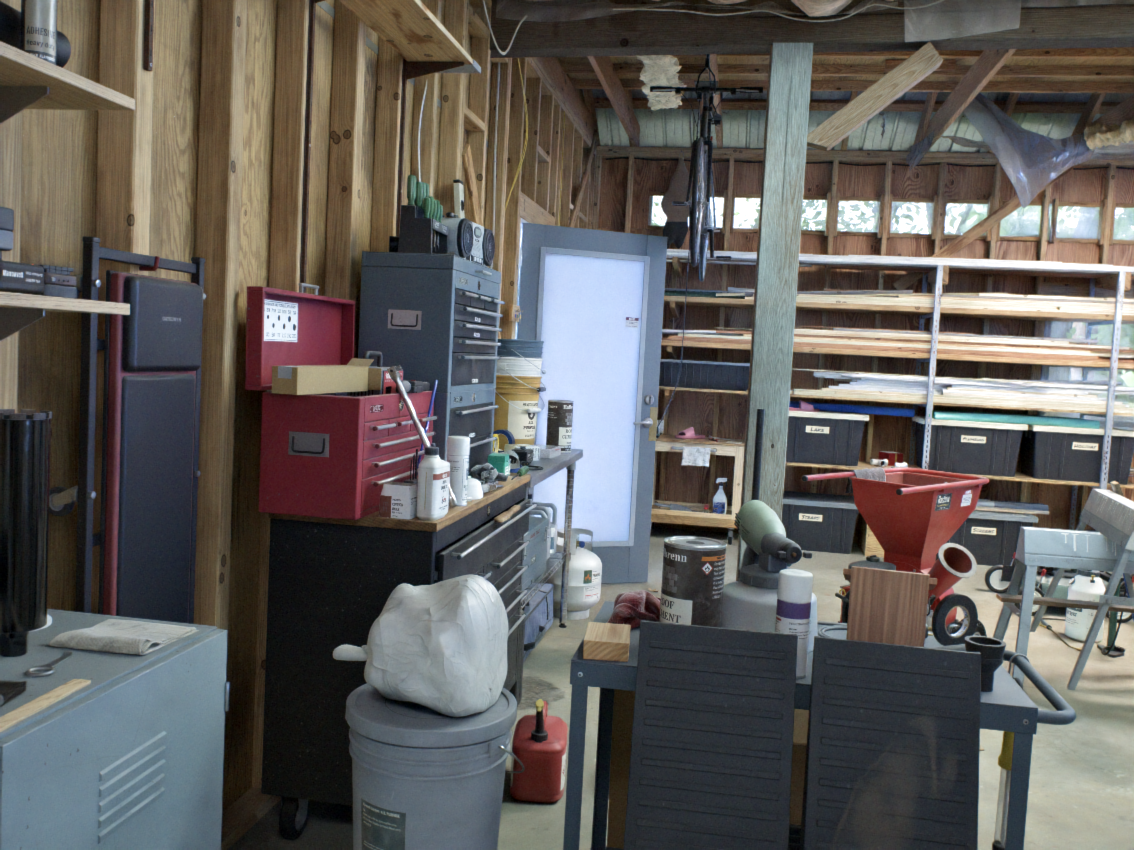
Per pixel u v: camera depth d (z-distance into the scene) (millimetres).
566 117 7084
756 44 4622
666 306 8433
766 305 4646
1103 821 3250
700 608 2065
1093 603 4545
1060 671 4892
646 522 6272
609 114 8352
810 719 1844
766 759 1840
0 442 1476
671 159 8312
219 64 2547
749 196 8245
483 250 3710
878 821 1789
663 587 2109
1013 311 7336
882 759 1809
